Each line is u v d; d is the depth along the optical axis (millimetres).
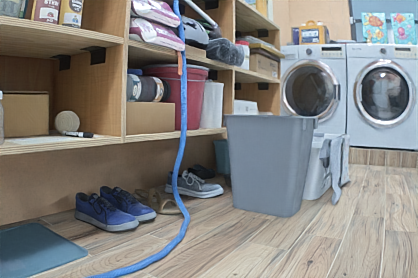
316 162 1412
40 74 1070
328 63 2598
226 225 1147
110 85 934
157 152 1705
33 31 665
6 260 692
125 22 893
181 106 1138
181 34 1122
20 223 991
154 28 988
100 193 1255
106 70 943
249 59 1786
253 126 1253
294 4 3548
